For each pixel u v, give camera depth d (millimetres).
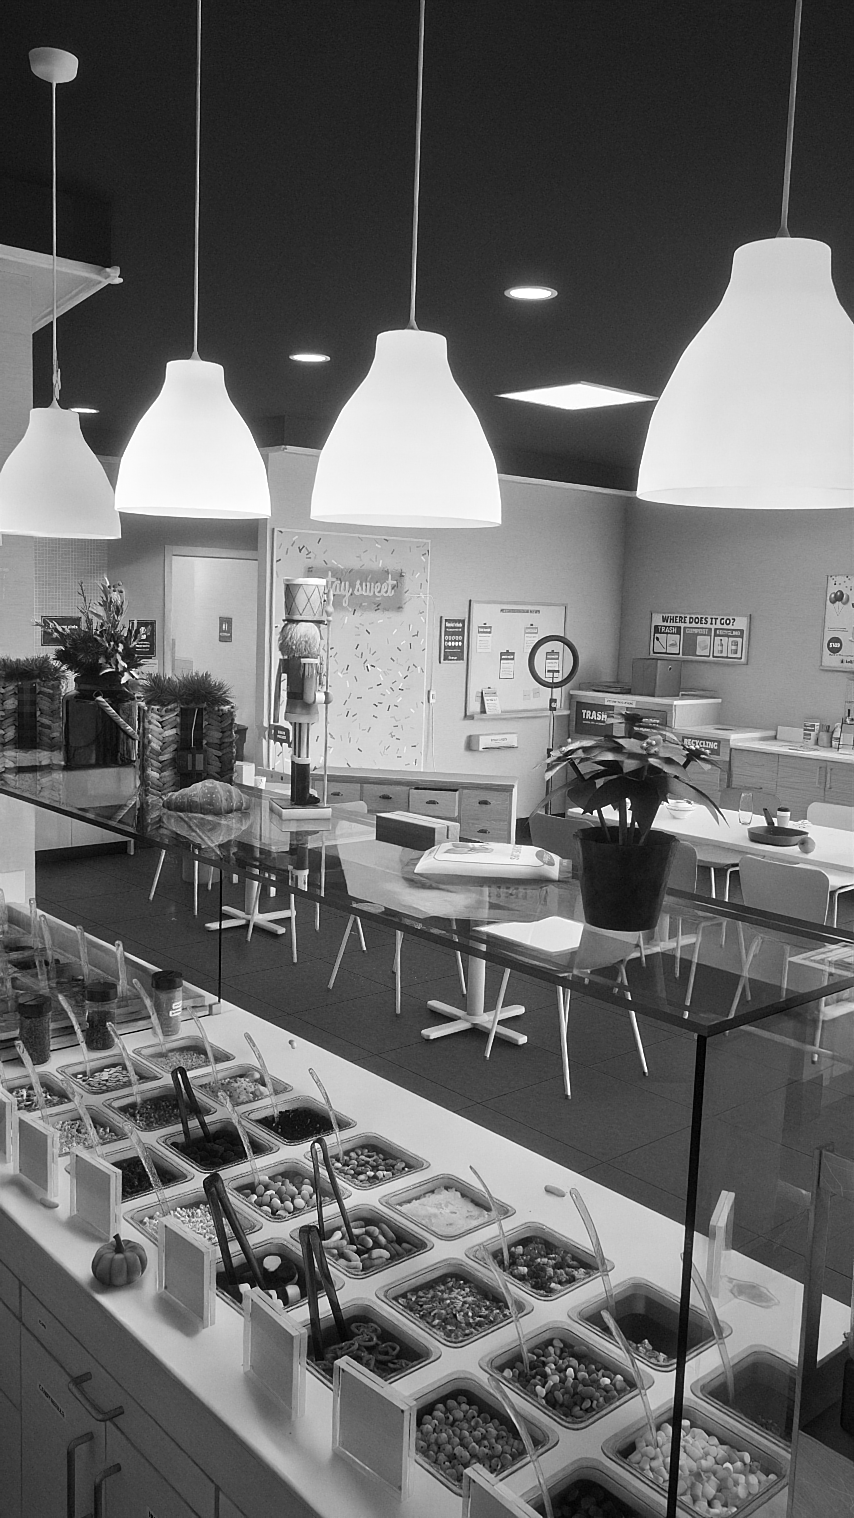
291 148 3027
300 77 2611
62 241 3437
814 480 1214
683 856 5451
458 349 5369
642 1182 3935
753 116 2733
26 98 2775
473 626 9005
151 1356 1567
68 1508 1751
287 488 7809
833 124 2762
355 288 4374
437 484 1673
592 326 4839
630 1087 4710
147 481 2118
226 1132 2254
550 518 9431
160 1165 2105
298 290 4431
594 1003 5692
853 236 3574
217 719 2179
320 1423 1439
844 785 8043
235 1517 1475
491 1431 1443
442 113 2777
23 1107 2308
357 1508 1306
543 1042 5162
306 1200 2015
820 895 4978
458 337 5126
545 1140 4218
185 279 4331
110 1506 1732
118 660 2424
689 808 6297
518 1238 1898
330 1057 2584
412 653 8633
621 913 1352
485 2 2257
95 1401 1752
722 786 8755
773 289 1270
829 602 8683
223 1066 2514
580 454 8940
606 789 1312
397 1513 1301
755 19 2286
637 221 3504
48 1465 1890
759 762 8516
